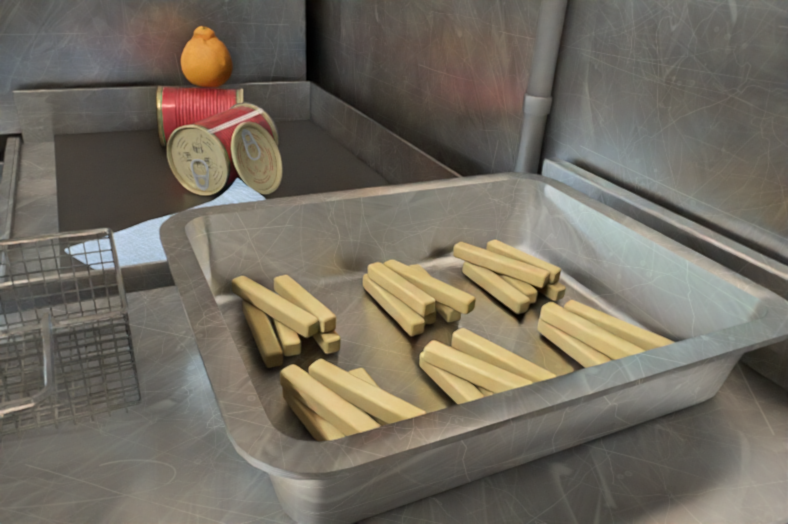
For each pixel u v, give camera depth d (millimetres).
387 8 856
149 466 314
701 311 404
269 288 466
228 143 747
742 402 387
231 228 440
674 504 312
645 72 488
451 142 760
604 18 516
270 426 251
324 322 393
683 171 470
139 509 291
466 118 723
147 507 292
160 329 419
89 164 845
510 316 456
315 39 1122
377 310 452
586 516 302
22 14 895
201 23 1000
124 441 328
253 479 310
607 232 470
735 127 428
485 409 268
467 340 382
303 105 1097
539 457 330
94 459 316
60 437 328
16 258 628
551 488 317
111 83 982
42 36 917
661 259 428
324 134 1035
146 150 910
